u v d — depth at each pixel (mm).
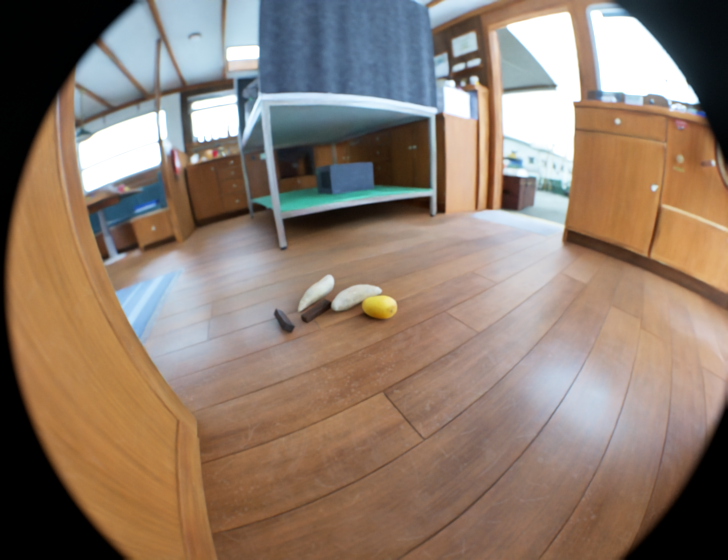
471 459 304
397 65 1194
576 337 514
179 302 825
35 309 74
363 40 1015
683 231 557
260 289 890
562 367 437
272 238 1611
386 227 1639
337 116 1557
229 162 2618
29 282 69
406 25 1081
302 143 2690
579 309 624
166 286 980
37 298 78
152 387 258
